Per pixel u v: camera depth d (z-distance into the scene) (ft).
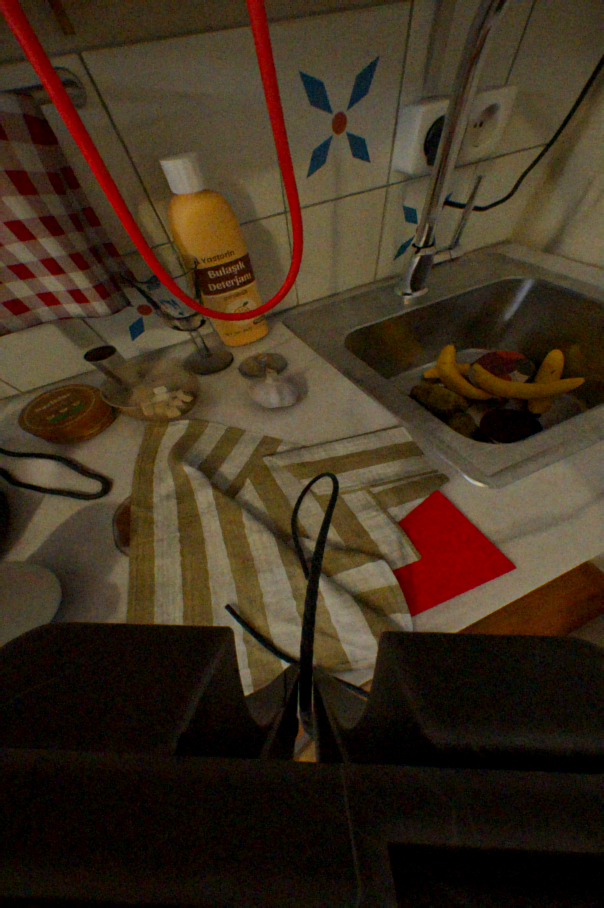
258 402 1.197
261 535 0.878
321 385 1.316
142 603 0.858
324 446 1.075
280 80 0.935
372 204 1.380
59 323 1.271
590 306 1.507
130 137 0.909
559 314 1.637
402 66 1.021
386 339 1.700
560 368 1.710
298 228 0.719
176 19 0.778
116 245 1.122
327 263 1.545
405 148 1.189
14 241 0.848
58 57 0.749
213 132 0.972
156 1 0.746
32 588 0.758
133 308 1.342
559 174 1.608
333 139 1.115
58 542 0.998
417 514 0.923
